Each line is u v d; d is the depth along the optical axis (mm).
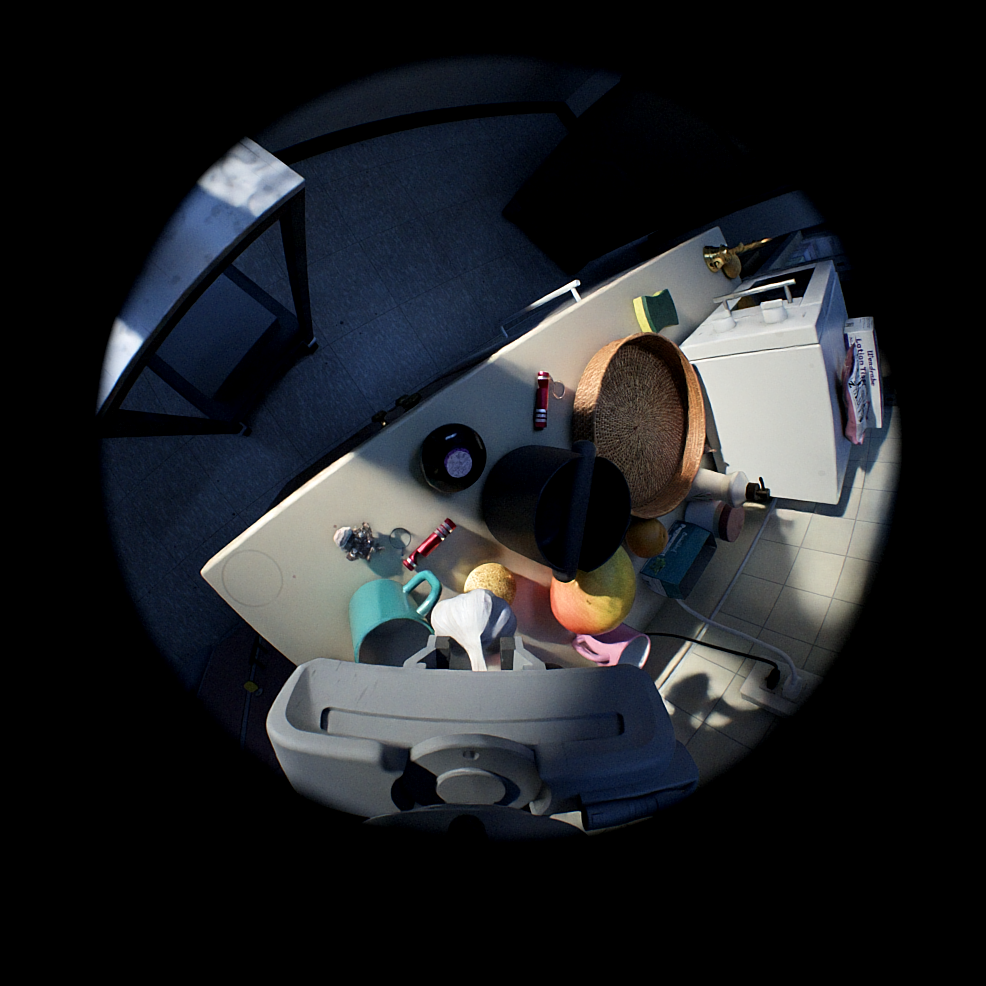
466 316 1370
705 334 568
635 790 100
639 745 114
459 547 416
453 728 130
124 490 793
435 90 995
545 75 1143
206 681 678
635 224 1154
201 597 926
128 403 793
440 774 108
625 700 144
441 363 1330
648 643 468
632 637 448
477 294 1389
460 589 418
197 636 906
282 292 1033
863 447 598
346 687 146
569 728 131
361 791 99
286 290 1039
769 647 361
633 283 551
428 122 1206
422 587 395
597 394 444
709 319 630
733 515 564
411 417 382
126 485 797
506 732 129
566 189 1144
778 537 598
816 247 957
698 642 445
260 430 1031
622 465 538
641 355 552
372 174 1137
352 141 1071
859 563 425
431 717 134
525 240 1490
